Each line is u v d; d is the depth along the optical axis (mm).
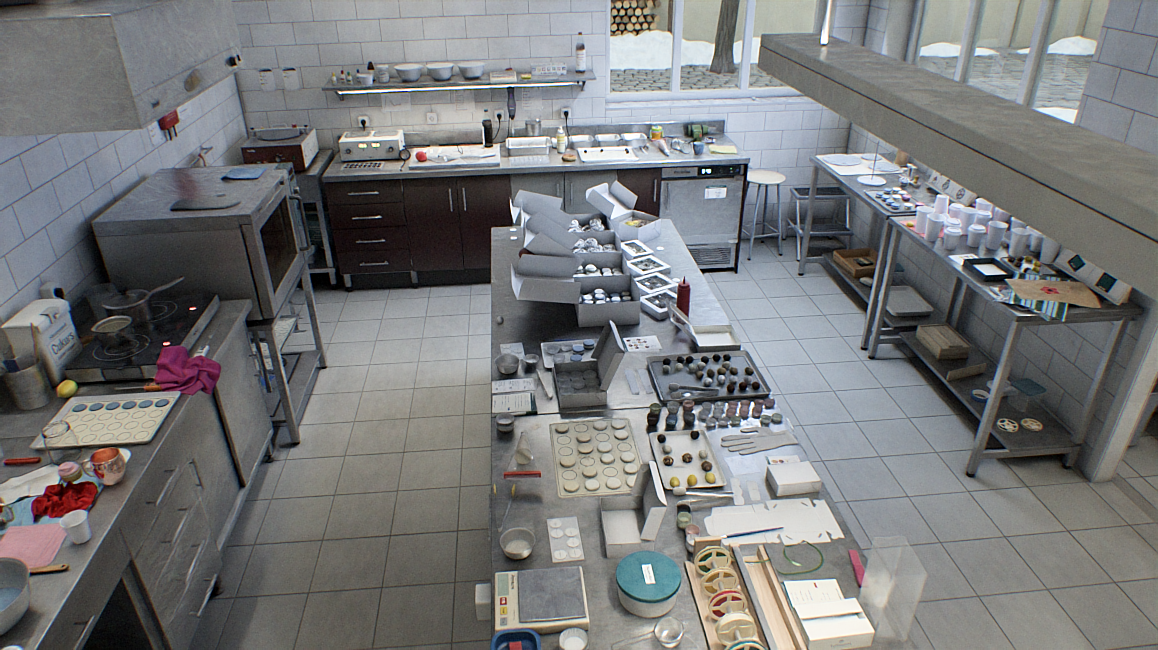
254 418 3528
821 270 5708
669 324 3134
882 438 3888
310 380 4486
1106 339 3414
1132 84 3175
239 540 3333
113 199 3580
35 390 2651
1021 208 693
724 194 5373
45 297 2984
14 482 2309
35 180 2979
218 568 2953
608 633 1795
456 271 5557
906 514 3395
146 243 3331
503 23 5305
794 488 2197
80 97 2403
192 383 2784
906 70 1038
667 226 4106
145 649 2479
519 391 2717
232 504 3256
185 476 2714
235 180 3741
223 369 3187
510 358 2862
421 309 5268
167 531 2549
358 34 5259
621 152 5372
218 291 3473
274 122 5503
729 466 2328
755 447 2406
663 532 2086
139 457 2419
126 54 2384
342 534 3358
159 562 2478
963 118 796
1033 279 3400
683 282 3061
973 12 4537
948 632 2831
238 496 3312
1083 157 667
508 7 5256
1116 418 3370
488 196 5225
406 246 5355
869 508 3436
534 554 2024
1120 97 3244
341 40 5269
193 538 2747
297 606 3006
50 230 3064
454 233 5337
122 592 2345
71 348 2862
